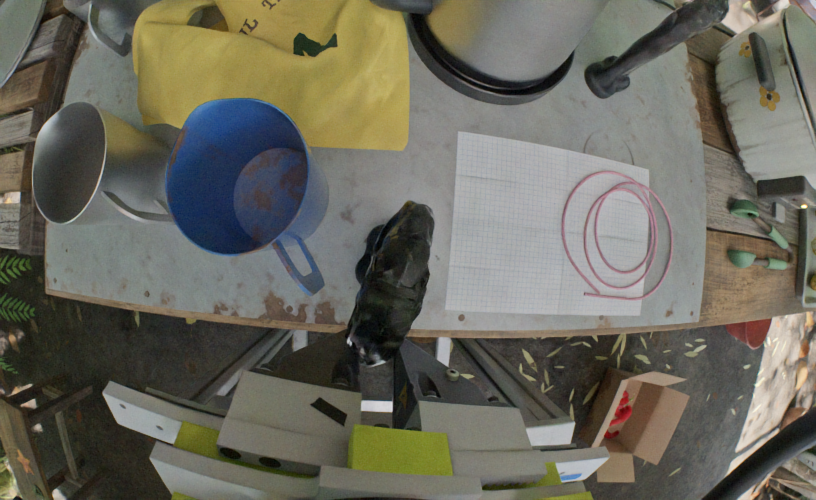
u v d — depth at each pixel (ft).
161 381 3.606
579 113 1.058
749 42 0.719
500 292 1.060
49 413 2.636
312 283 0.785
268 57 0.736
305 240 1.033
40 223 1.013
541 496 0.293
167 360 3.603
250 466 0.287
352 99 1.008
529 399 1.325
